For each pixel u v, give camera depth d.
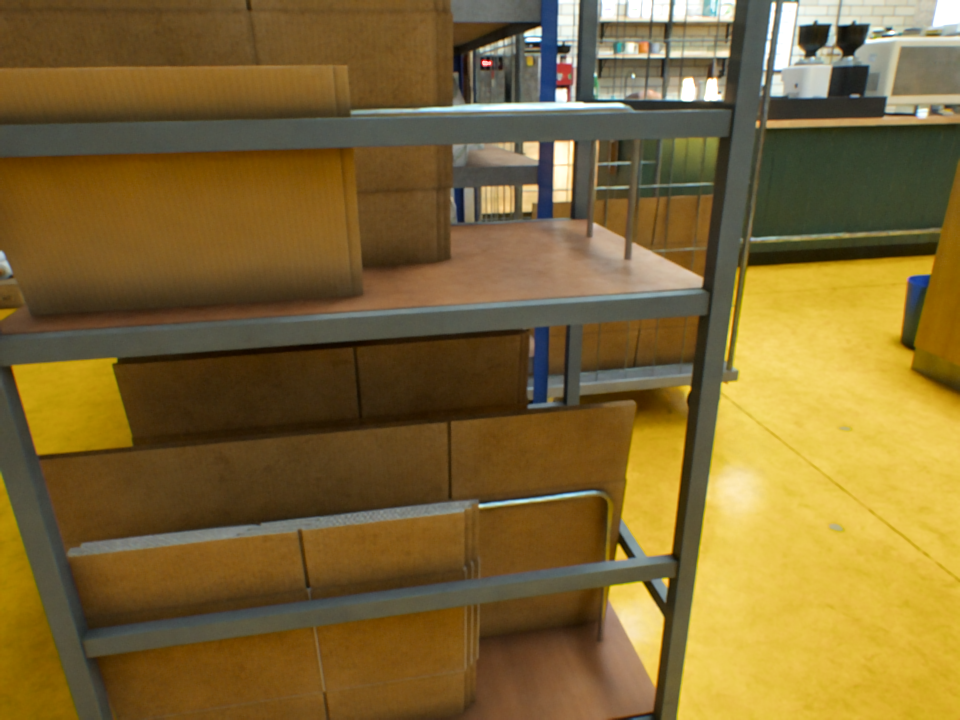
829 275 4.243
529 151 5.898
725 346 0.887
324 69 0.694
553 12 1.299
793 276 4.234
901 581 1.607
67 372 2.921
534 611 1.320
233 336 0.772
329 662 1.044
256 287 0.839
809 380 2.722
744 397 2.581
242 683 1.031
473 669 1.144
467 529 0.972
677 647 1.074
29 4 0.777
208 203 0.762
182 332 0.760
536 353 1.557
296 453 1.048
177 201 0.755
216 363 1.138
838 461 2.128
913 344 2.784
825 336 3.201
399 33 0.861
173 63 0.834
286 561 0.930
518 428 1.101
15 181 0.711
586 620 1.359
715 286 0.852
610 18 5.989
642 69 6.427
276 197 0.771
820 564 1.669
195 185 0.747
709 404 0.916
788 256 4.507
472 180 1.392
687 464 0.961
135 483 1.022
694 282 0.907
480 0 1.273
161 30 0.814
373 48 0.865
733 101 0.776
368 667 1.065
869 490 1.972
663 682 1.106
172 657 0.979
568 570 0.998
